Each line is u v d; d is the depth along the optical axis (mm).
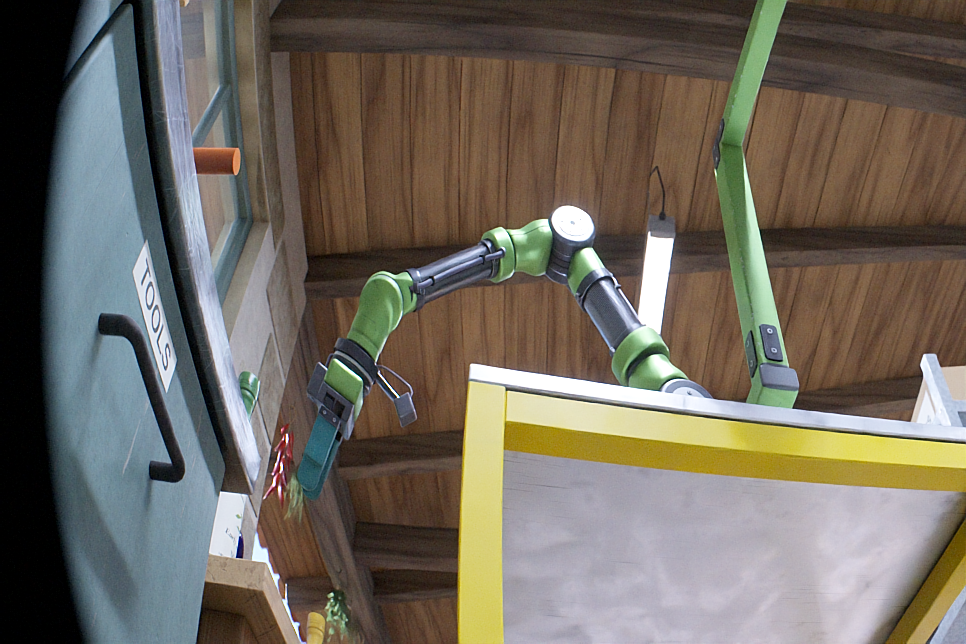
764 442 679
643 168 3078
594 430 598
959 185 3980
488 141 2650
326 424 729
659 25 2378
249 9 1554
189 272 407
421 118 2443
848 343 4282
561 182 2917
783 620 897
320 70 2106
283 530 3023
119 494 297
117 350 304
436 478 3407
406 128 2429
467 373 3179
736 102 1011
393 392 820
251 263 1811
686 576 791
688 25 2438
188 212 395
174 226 382
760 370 796
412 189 2572
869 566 883
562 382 609
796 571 845
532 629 768
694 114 3051
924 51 3220
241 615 546
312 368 2513
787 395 805
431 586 3628
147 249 346
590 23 2253
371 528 3178
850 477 727
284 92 1954
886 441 752
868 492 802
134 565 309
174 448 350
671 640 854
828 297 4011
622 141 2958
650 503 710
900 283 4199
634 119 2930
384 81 2282
